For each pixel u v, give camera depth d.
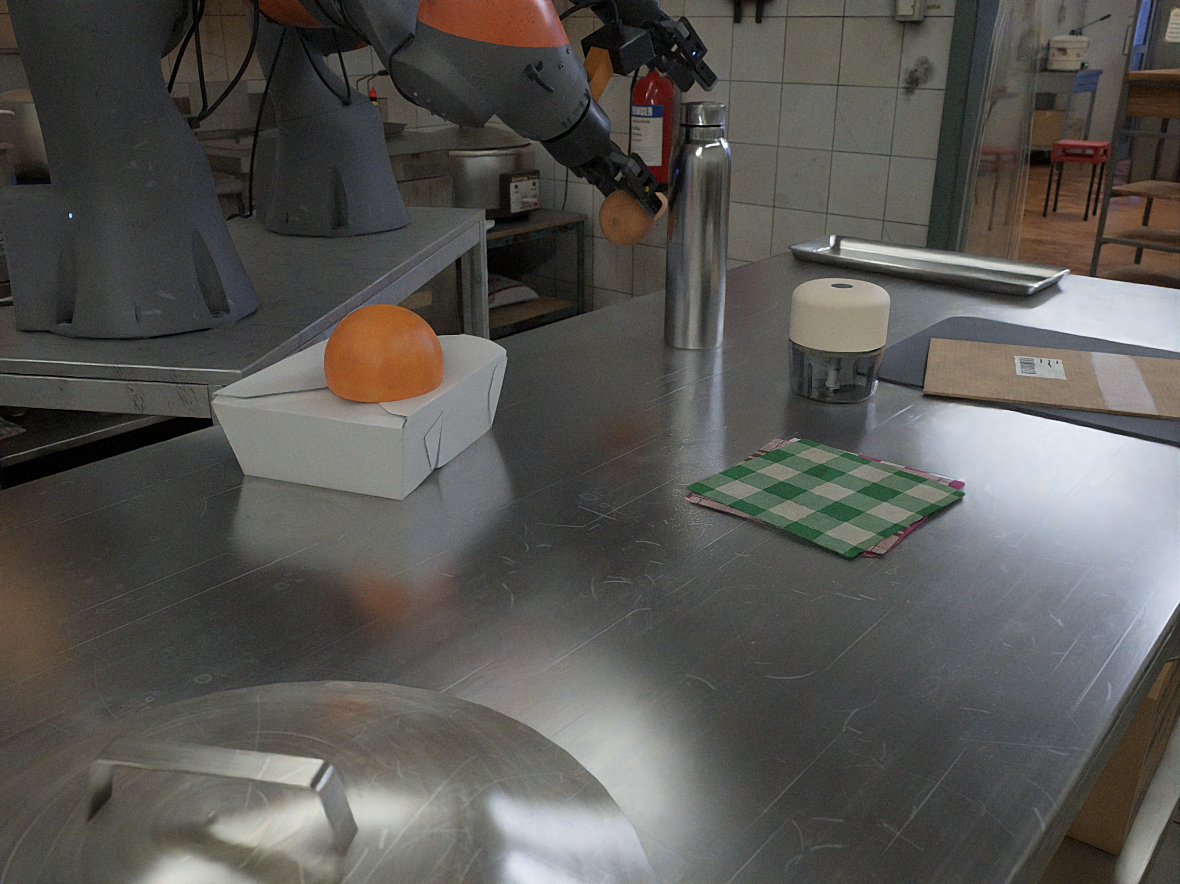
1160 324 1.363
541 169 4.194
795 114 3.422
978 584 0.731
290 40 1.623
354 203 1.699
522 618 0.688
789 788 0.536
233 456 0.942
